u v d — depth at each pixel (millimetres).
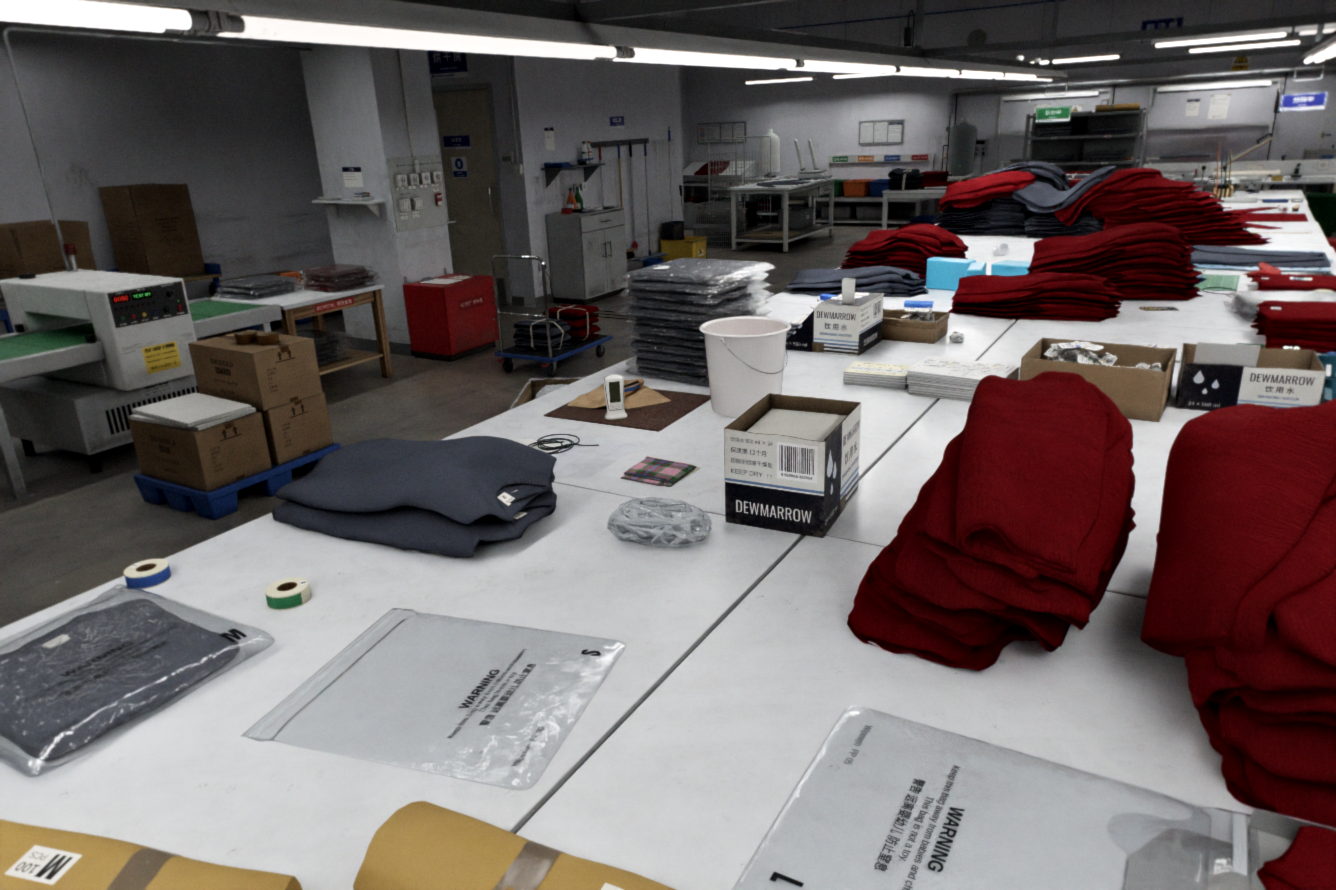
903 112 14564
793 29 15041
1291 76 12072
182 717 1475
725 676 1514
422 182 7396
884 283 4492
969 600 1472
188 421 4415
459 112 9149
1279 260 4808
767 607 1720
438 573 1905
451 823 1108
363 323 7781
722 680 1504
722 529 2052
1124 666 1503
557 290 9540
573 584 1835
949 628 1490
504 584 1848
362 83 6974
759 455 1995
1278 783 1182
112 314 5023
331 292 6505
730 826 1197
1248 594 1232
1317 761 1153
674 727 1393
